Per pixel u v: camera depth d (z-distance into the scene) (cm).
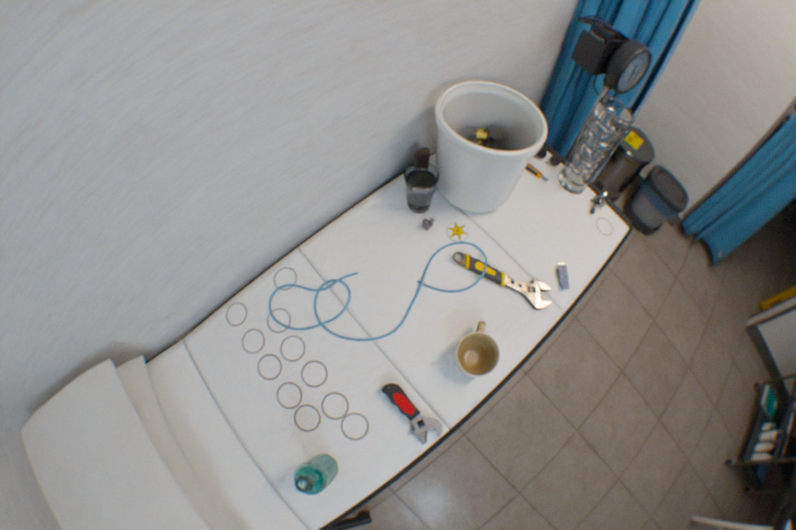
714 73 86.4
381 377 67.8
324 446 62.2
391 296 74.4
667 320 146.4
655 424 125.6
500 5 58.1
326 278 76.2
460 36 60.6
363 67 52.8
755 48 55.4
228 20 30.3
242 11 30.5
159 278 55.1
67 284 37.2
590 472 120.0
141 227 44.2
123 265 45.8
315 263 77.6
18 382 34.2
